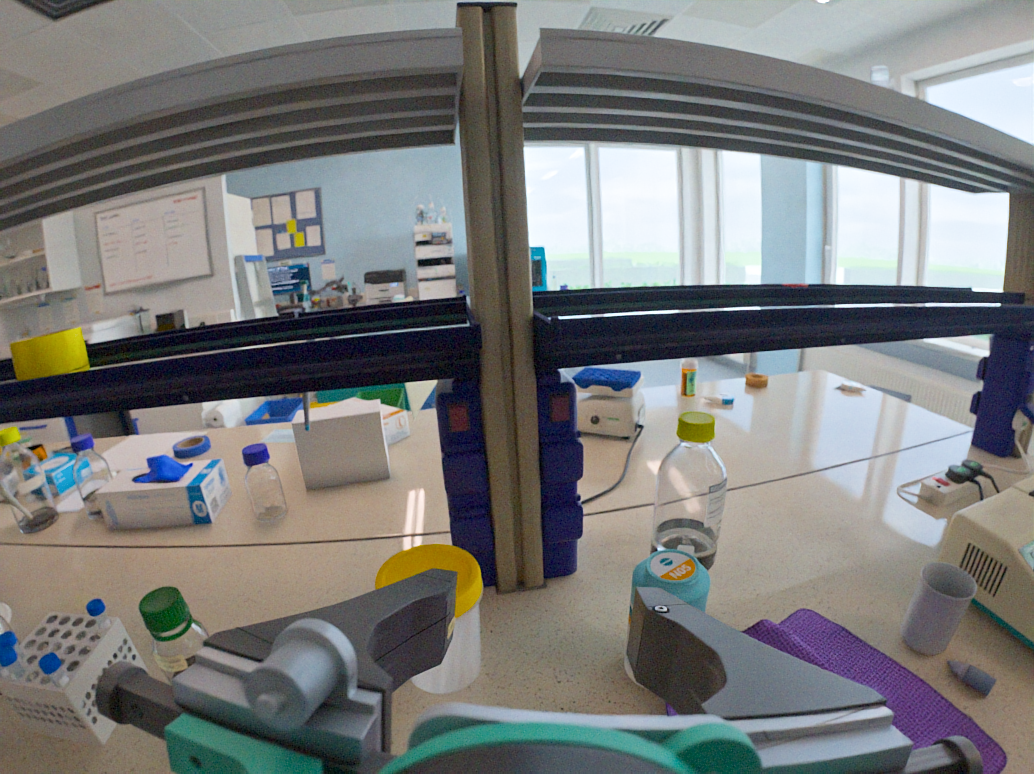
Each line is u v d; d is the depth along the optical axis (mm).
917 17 1828
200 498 784
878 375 2841
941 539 586
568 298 585
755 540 681
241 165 619
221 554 706
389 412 1189
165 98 320
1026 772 226
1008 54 1523
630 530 750
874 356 2981
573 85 439
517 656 510
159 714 64
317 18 2194
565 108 517
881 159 658
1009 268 756
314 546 740
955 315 507
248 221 3071
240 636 85
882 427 1038
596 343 519
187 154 519
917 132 500
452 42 349
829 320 476
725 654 98
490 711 58
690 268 5513
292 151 627
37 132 299
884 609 484
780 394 1352
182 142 454
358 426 938
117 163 444
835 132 560
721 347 558
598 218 5192
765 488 831
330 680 69
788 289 625
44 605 520
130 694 65
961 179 696
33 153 310
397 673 115
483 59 438
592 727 50
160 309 2730
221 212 2635
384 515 837
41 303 2535
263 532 778
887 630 450
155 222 2556
